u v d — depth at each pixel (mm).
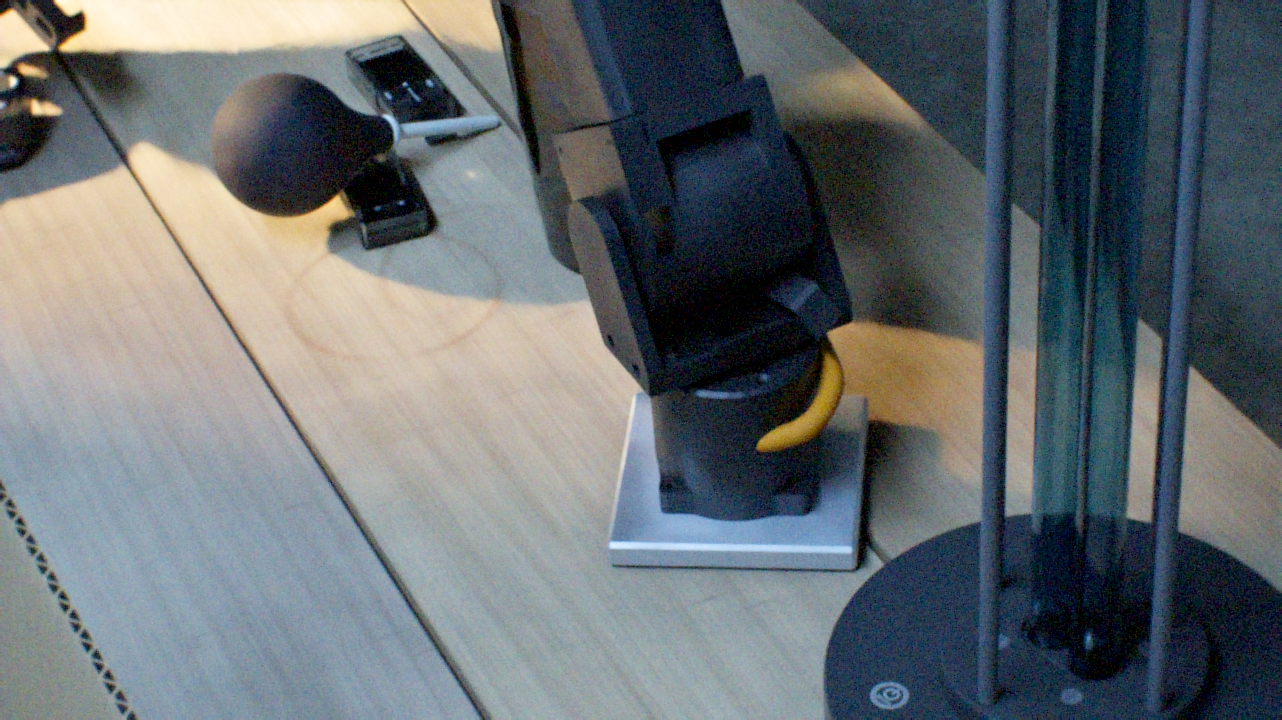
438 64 1336
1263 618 966
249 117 1191
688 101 998
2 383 1170
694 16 1003
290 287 1208
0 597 715
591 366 1152
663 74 999
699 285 1010
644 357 1007
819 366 1045
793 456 1046
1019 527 1008
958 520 1065
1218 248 2656
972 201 1222
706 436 1034
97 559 1081
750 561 1048
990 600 899
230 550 1080
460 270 1209
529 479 1100
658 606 1040
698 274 1006
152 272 1223
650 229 993
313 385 1155
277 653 1035
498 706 1006
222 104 1322
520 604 1046
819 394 1036
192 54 1358
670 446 1049
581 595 1048
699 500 1054
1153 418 1103
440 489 1099
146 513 1100
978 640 949
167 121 1314
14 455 1133
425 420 1133
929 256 1194
